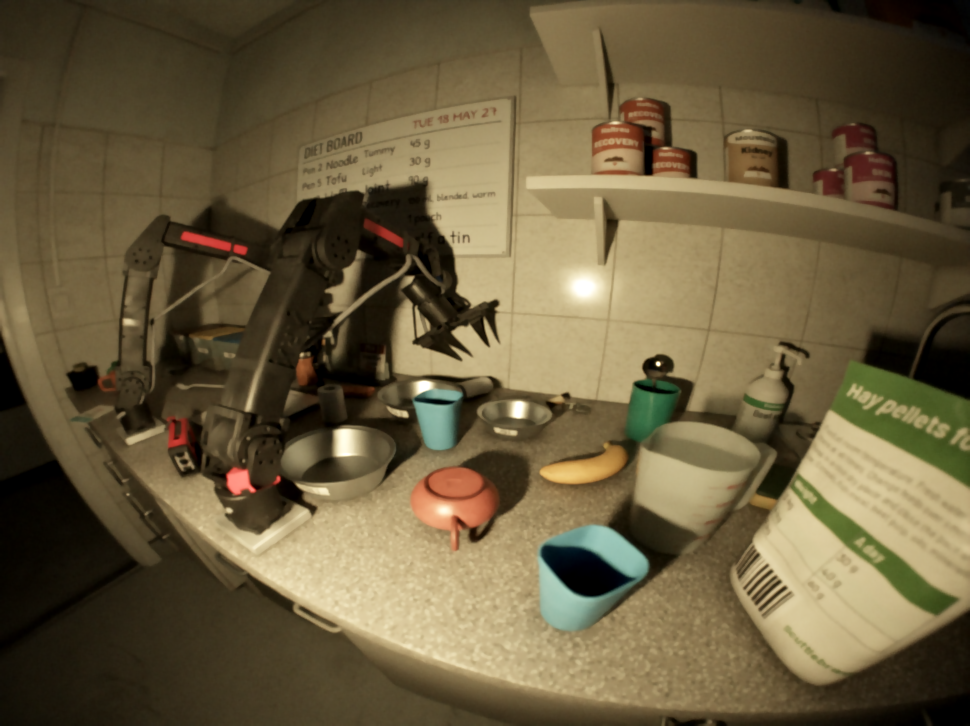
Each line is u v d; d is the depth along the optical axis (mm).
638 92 463
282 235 326
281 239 322
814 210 290
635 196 387
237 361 281
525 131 565
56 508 867
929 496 96
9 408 841
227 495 251
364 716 464
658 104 390
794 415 574
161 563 821
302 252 301
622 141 357
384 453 432
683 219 493
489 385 716
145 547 788
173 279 902
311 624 747
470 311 622
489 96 553
